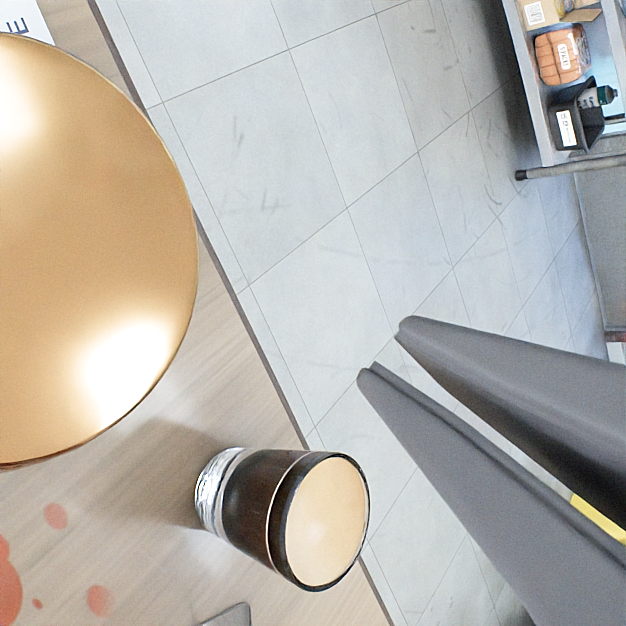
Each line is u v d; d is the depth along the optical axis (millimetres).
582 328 2882
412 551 1757
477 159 2073
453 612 1942
